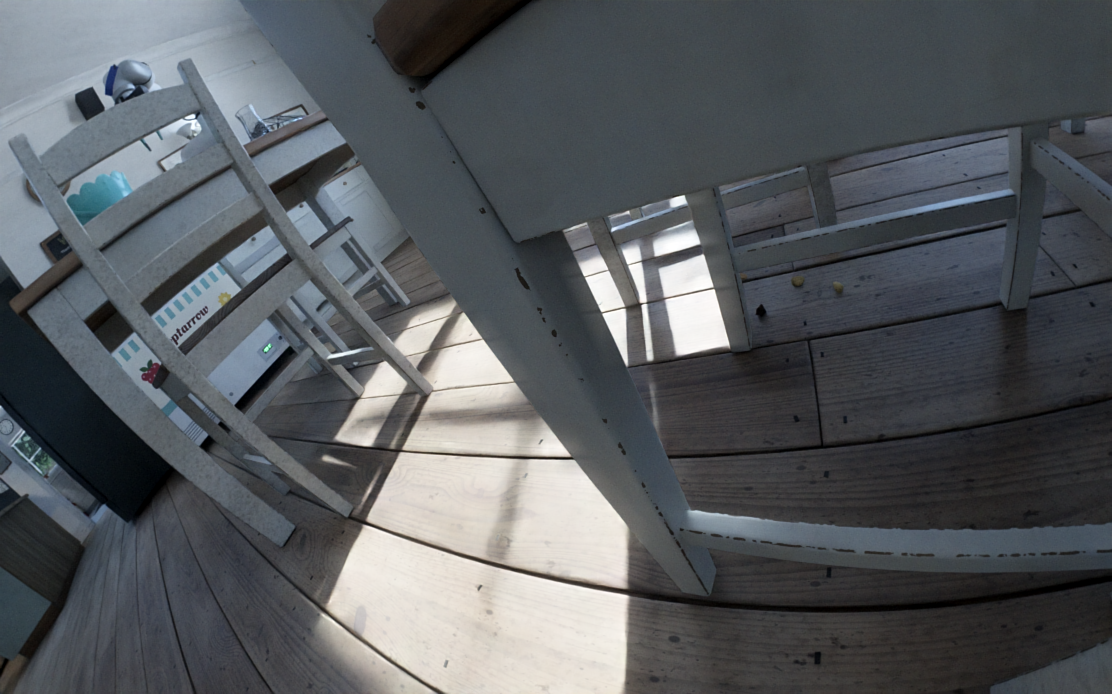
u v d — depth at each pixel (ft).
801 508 1.118
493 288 0.443
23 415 4.089
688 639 0.985
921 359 1.225
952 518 0.802
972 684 0.478
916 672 0.587
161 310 5.589
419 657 1.305
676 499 0.779
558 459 1.902
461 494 1.985
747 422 1.490
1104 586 0.392
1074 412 0.705
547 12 0.226
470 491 1.972
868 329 1.489
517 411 2.317
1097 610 0.373
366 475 2.577
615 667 1.009
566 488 1.699
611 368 0.565
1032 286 1.070
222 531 3.061
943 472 0.910
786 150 0.225
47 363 4.694
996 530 0.424
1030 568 0.371
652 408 1.818
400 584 1.667
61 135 4.744
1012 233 0.950
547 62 0.252
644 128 0.259
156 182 1.562
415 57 0.261
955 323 1.225
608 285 2.956
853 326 1.534
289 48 0.310
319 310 9.273
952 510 0.817
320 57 0.308
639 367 2.085
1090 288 0.865
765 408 1.492
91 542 7.622
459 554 1.704
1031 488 0.687
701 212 1.407
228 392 6.499
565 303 0.479
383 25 0.246
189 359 1.755
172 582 2.763
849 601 0.827
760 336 1.803
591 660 1.059
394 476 2.405
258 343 7.193
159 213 1.991
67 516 8.825
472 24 0.235
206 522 3.449
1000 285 1.182
